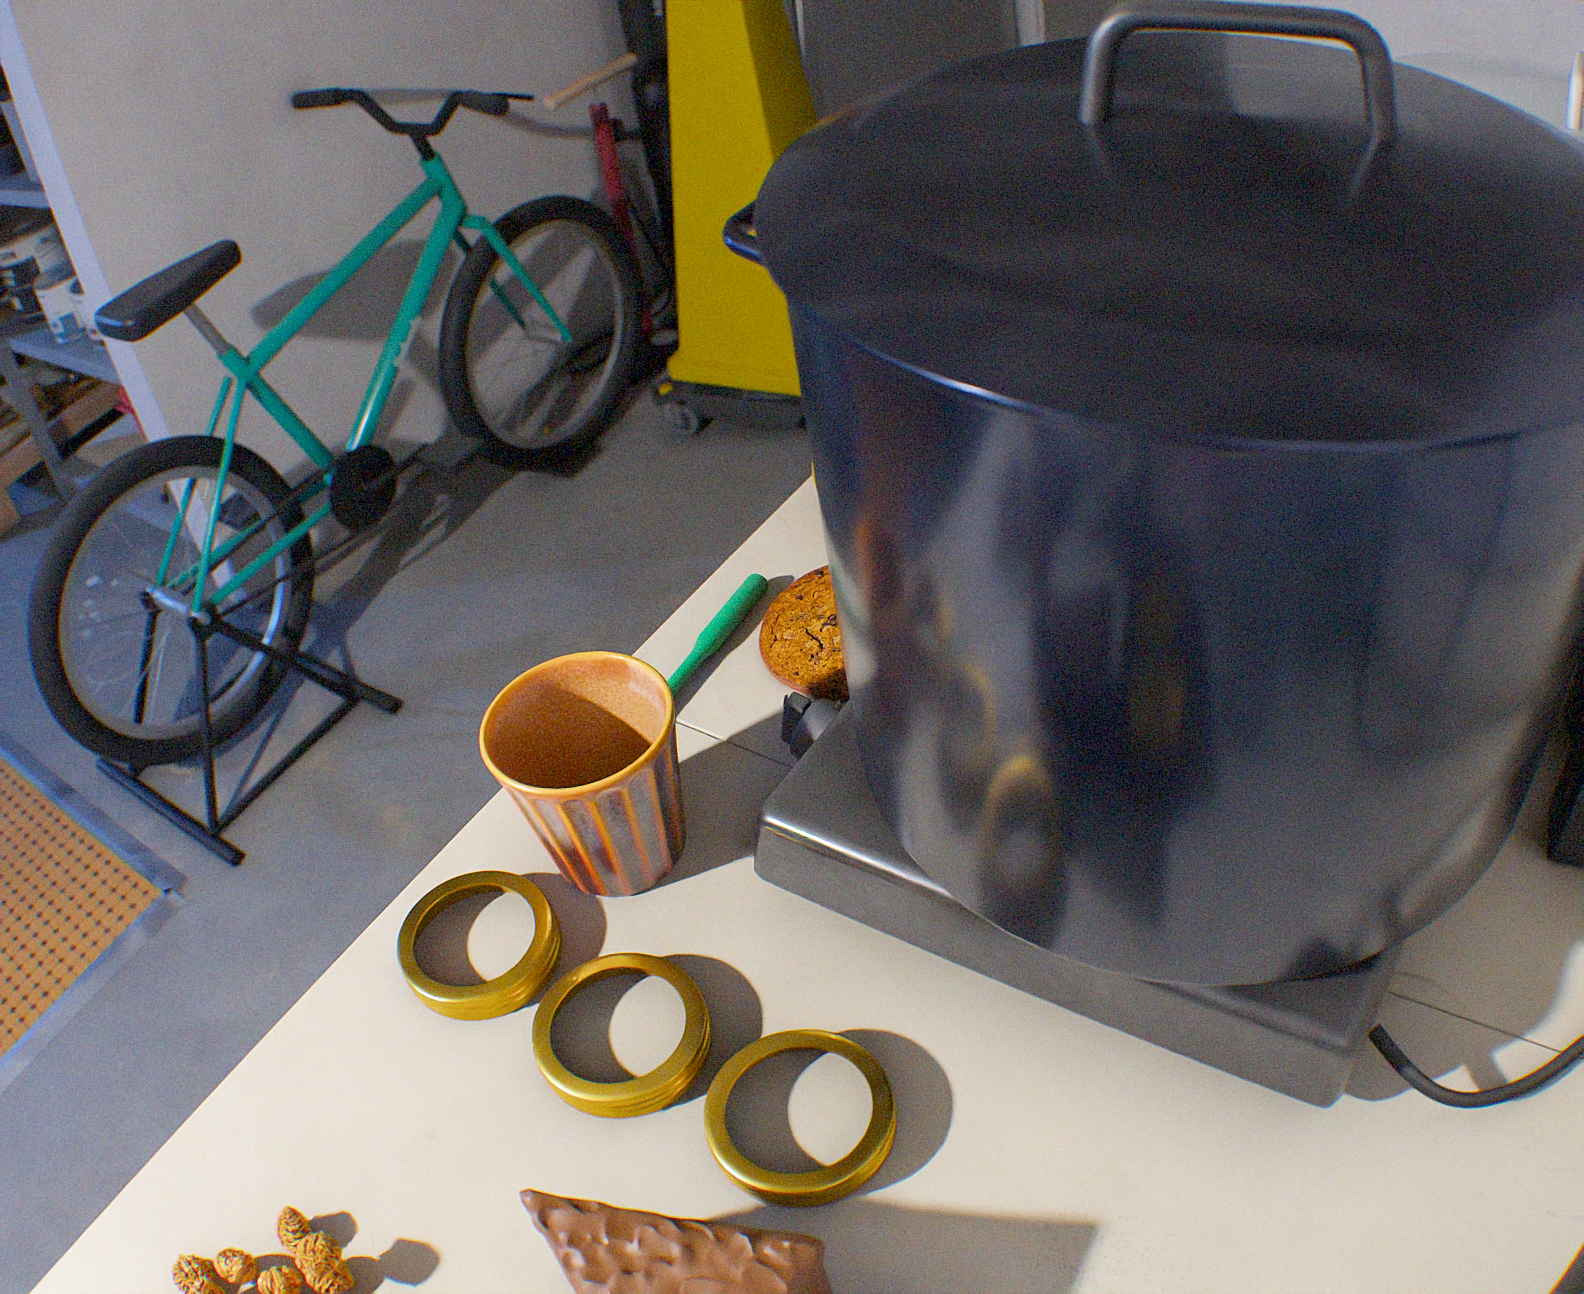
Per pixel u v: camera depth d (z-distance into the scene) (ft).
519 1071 1.749
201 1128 1.703
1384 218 1.055
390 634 7.048
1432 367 0.919
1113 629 1.107
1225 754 1.165
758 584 2.410
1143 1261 1.445
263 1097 1.740
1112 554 1.052
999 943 1.645
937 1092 1.662
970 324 1.030
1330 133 1.179
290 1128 1.699
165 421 6.460
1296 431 0.908
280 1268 1.493
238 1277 1.476
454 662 6.813
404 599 7.263
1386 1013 1.646
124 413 9.524
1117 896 1.357
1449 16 5.622
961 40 9.834
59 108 5.269
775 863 1.827
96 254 5.763
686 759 2.159
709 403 7.932
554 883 1.995
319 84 6.560
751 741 2.173
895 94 1.414
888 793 1.594
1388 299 0.968
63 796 6.348
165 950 5.548
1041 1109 1.624
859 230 1.158
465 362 7.045
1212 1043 1.533
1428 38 5.774
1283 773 1.171
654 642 2.381
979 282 1.052
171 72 5.740
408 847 5.891
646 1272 1.297
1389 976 1.479
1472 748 1.193
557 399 8.670
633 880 1.933
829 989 1.802
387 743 6.416
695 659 2.290
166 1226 1.579
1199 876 1.294
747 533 7.333
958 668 1.268
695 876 1.977
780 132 6.874
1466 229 1.040
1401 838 1.259
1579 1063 1.523
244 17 5.976
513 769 1.893
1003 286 1.041
